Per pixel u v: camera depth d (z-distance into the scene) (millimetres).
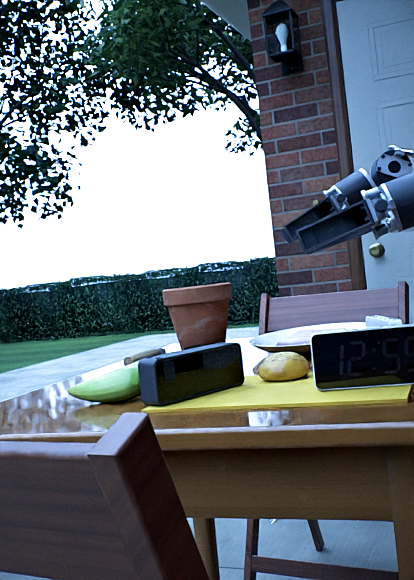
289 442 725
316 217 1079
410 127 3001
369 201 706
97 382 991
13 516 449
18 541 460
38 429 857
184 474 816
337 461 755
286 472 775
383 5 3018
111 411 925
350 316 1941
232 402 871
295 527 2439
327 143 3143
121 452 370
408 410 737
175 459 819
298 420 748
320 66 3136
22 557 466
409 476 715
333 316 1967
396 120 3022
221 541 2387
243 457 791
